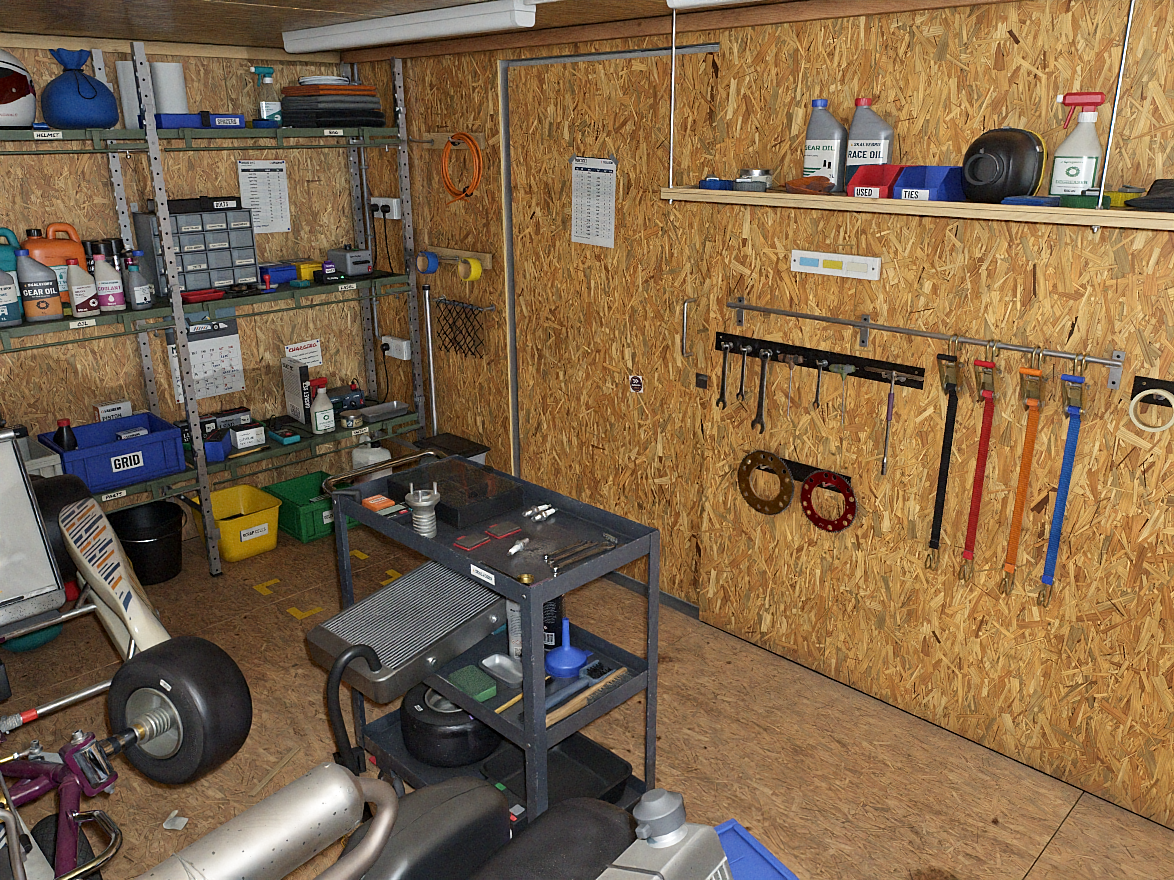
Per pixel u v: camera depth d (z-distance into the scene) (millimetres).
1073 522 2295
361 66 3940
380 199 3995
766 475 2932
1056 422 2268
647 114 2973
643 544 1877
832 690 2876
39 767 1574
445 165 3566
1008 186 1961
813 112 2439
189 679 1655
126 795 2442
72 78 3039
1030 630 2438
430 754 2205
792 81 2554
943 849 2242
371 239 4192
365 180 4088
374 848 1029
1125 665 2286
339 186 4111
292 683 2931
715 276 2890
